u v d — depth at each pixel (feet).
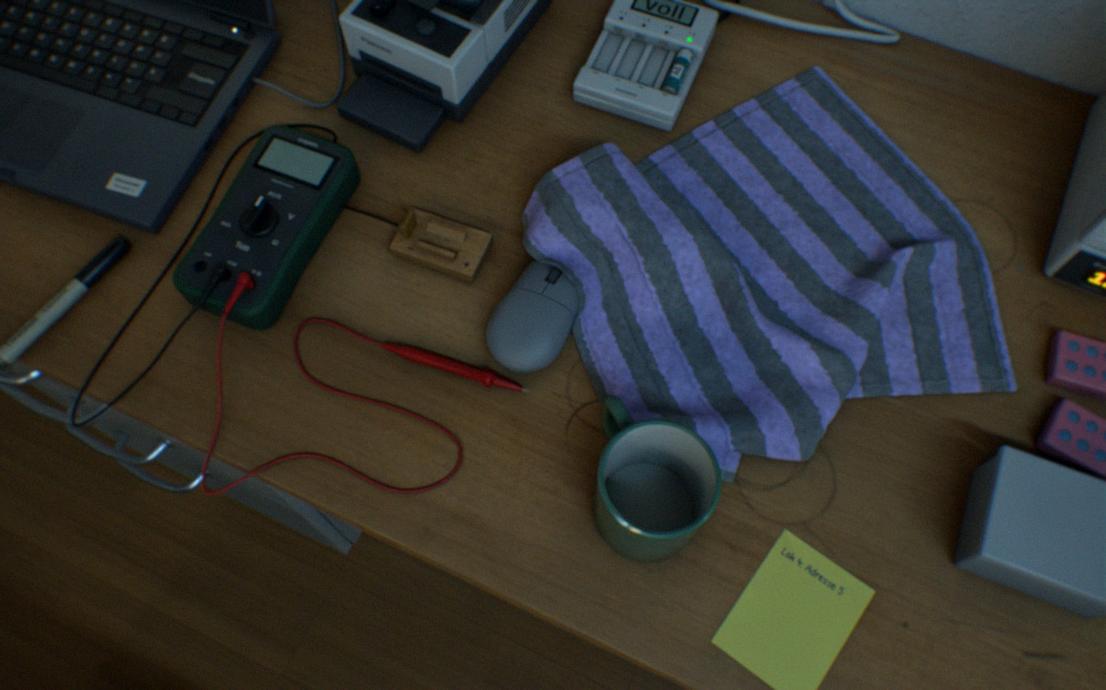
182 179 2.497
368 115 2.578
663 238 2.298
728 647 2.040
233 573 4.544
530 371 2.264
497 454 2.228
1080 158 2.525
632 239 2.286
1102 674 2.022
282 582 4.527
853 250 2.465
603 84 2.600
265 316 2.298
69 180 2.485
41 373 2.407
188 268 2.304
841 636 2.049
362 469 2.211
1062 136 2.640
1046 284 2.435
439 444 2.238
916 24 2.774
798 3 2.850
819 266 2.444
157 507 4.682
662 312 2.366
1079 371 2.269
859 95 2.699
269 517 4.663
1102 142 2.404
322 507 2.186
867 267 2.431
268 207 2.350
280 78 2.715
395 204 2.531
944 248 2.424
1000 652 2.040
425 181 2.563
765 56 2.760
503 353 2.244
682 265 2.334
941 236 2.462
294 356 2.336
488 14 2.489
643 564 2.118
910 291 2.414
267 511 4.222
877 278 2.354
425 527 2.152
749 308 2.301
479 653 4.390
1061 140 2.634
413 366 2.326
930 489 2.197
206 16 2.734
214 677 4.339
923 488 2.198
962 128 2.650
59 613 4.459
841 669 2.024
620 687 4.329
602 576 2.106
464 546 2.134
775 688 2.003
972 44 2.747
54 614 4.457
